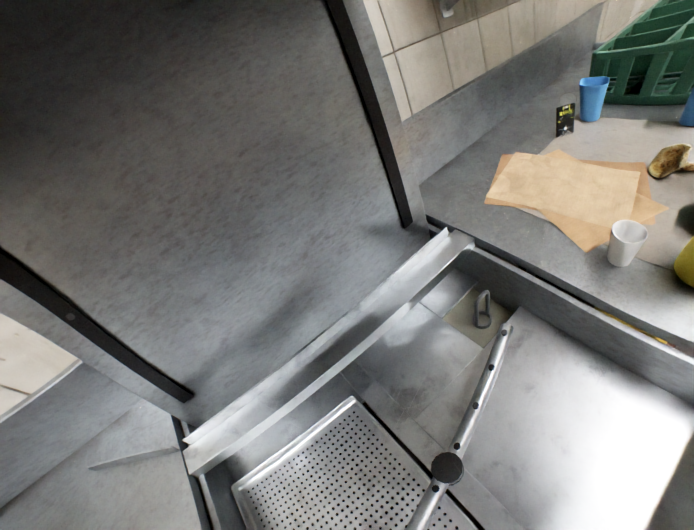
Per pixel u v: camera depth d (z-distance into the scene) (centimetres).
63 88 23.4
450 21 59.3
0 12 20.0
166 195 33.5
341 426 47.8
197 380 45.9
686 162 43.8
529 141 68.5
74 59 23.0
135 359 37.9
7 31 20.4
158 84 28.1
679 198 41.5
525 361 44.3
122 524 35.9
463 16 60.6
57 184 26.1
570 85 82.9
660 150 50.2
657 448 30.0
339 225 49.4
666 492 27.8
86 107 25.1
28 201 25.1
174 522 34.1
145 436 46.1
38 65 21.9
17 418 40.7
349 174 46.5
